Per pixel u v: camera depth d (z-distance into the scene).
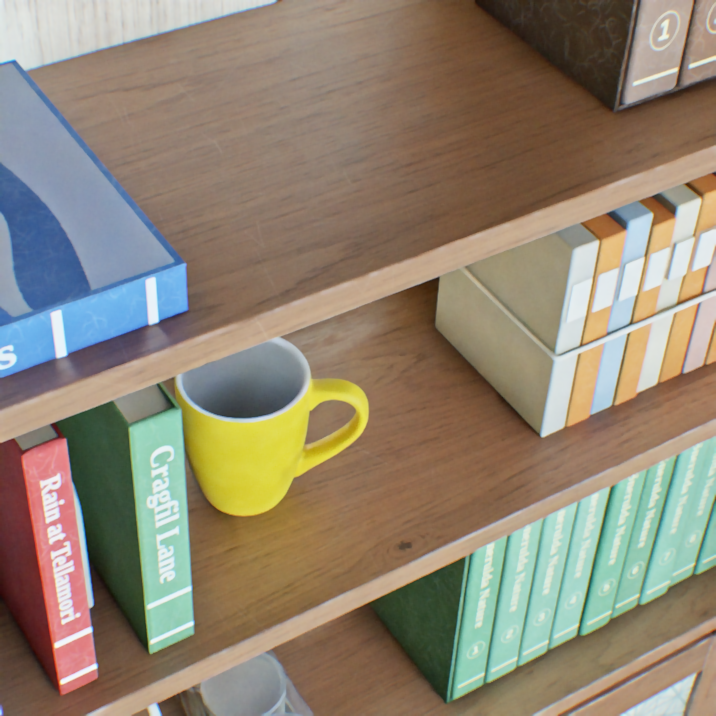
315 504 1.043
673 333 1.113
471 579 1.161
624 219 0.998
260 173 0.865
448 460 1.079
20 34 0.917
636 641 1.330
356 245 0.821
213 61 0.950
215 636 0.957
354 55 0.962
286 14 0.996
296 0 1.010
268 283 0.794
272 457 0.978
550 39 0.957
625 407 1.126
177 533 0.883
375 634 1.323
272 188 0.855
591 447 1.094
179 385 0.969
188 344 0.759
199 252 0.810
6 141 0.824
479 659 1.250
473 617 1.199
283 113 0.911
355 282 0.800
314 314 0.798
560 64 0.957
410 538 1.024
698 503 1.297
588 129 0.912
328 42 0.972
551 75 0.955
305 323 0.798
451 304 1.146
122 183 0.852
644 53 0.903
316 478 1.060
